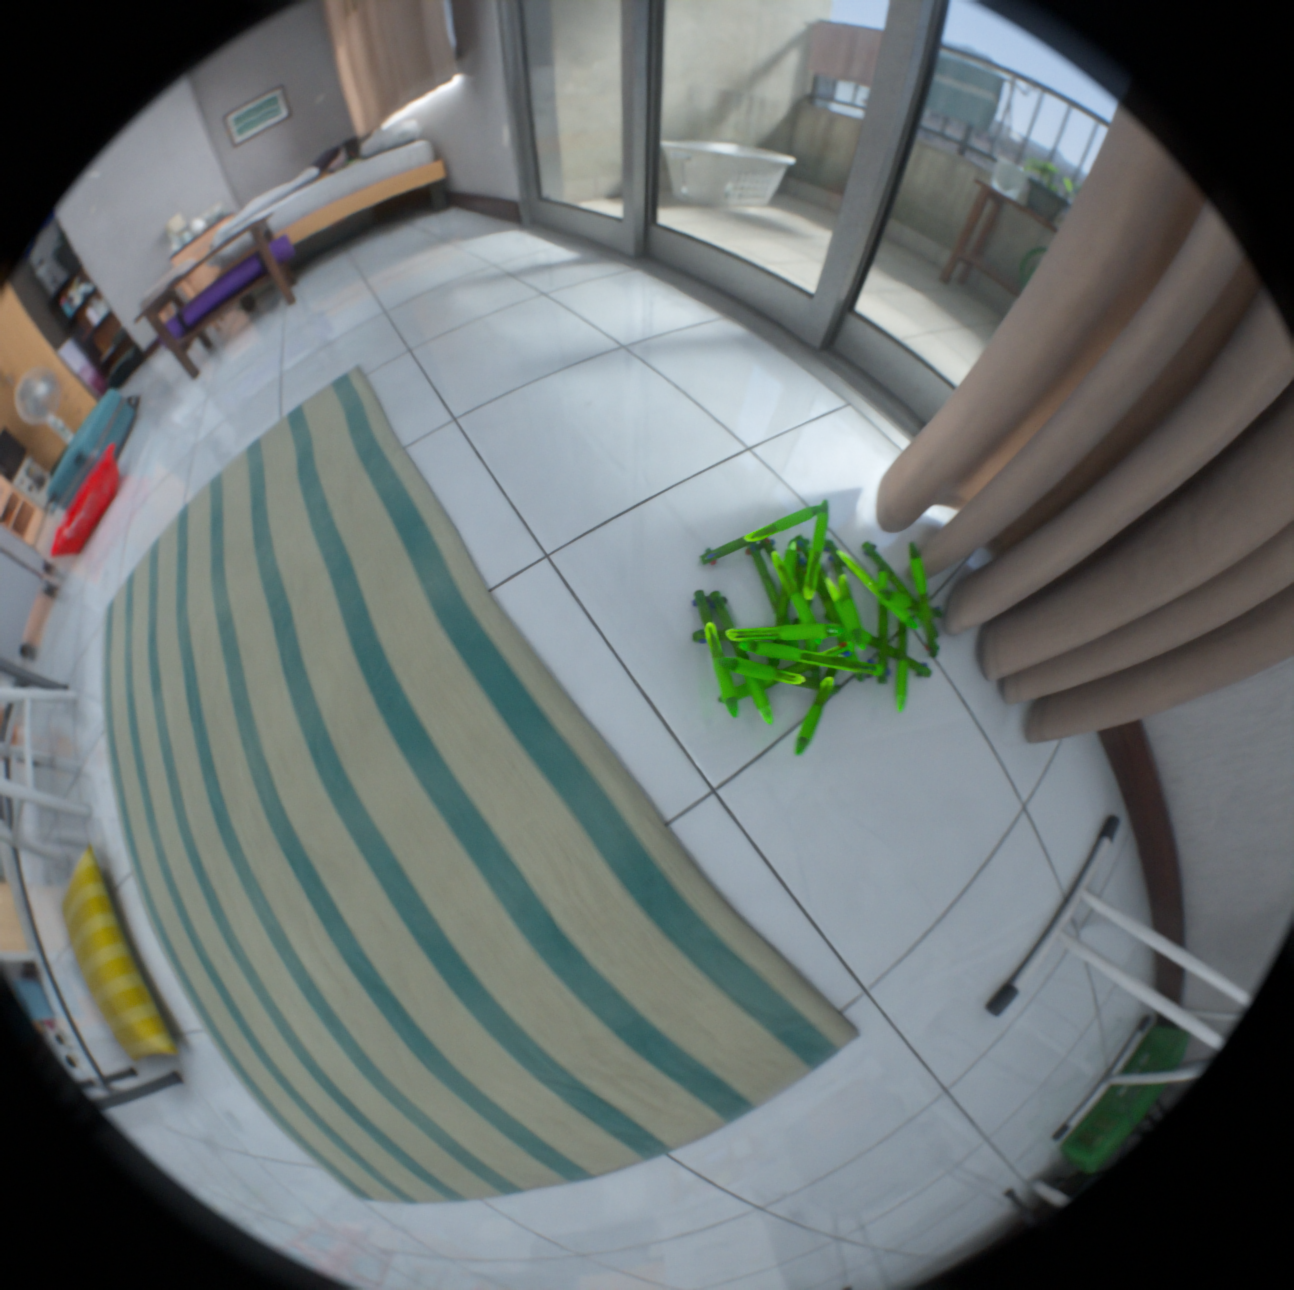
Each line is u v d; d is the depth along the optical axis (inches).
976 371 10.04
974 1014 9.78
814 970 11.73
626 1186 7.10
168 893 10.49
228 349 30.28
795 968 11.82
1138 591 6.66
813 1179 6.48
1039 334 6.08
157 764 13.17
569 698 15.49
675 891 12.84
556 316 24.65
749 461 19.50
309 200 26.51
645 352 22.75
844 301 19.36
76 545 19.18
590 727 14.85
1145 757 10.83
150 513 20.15
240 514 18.87
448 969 11.54
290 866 12.41
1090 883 11.27
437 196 39.59
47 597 17.78
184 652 15.62
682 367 22.19
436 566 17.07
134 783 12.43
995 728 14.84
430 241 35.08
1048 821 13.01
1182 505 4.66
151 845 11.32
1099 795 13.07
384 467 19.25
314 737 14.49
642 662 15.98
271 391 23.99
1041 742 13.17
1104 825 12.38
